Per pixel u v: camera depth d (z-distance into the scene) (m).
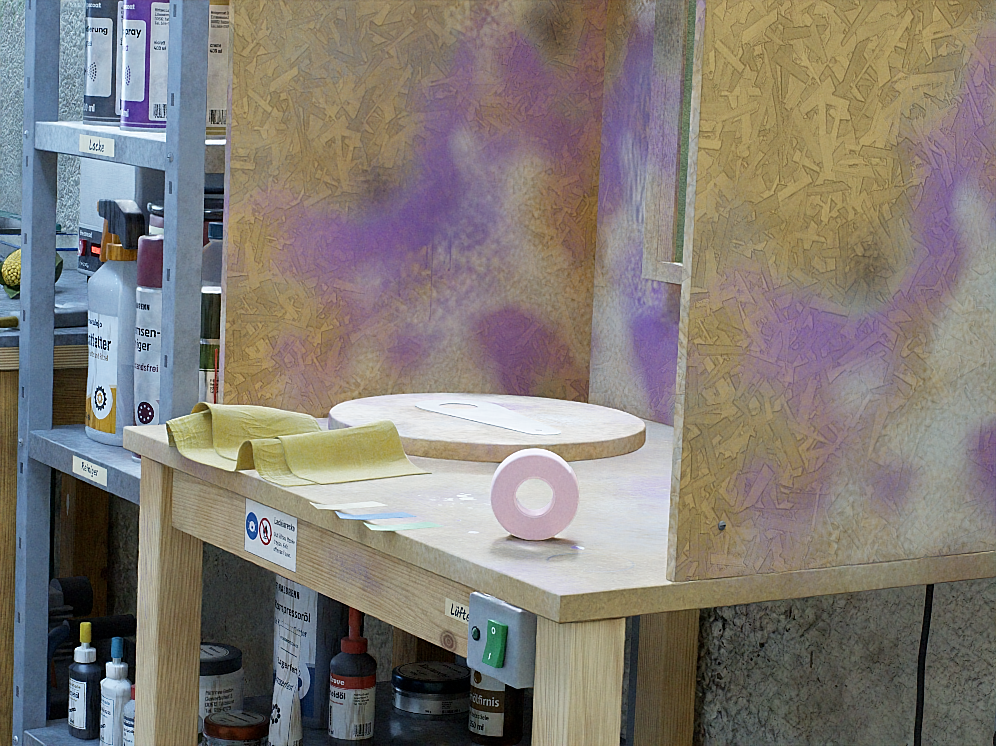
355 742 2.817
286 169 2.474
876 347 1.921
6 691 2.895
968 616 2.438
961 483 1.987
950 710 2.464
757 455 1.874
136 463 2.630
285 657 2.686
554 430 2.329
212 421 2.292
